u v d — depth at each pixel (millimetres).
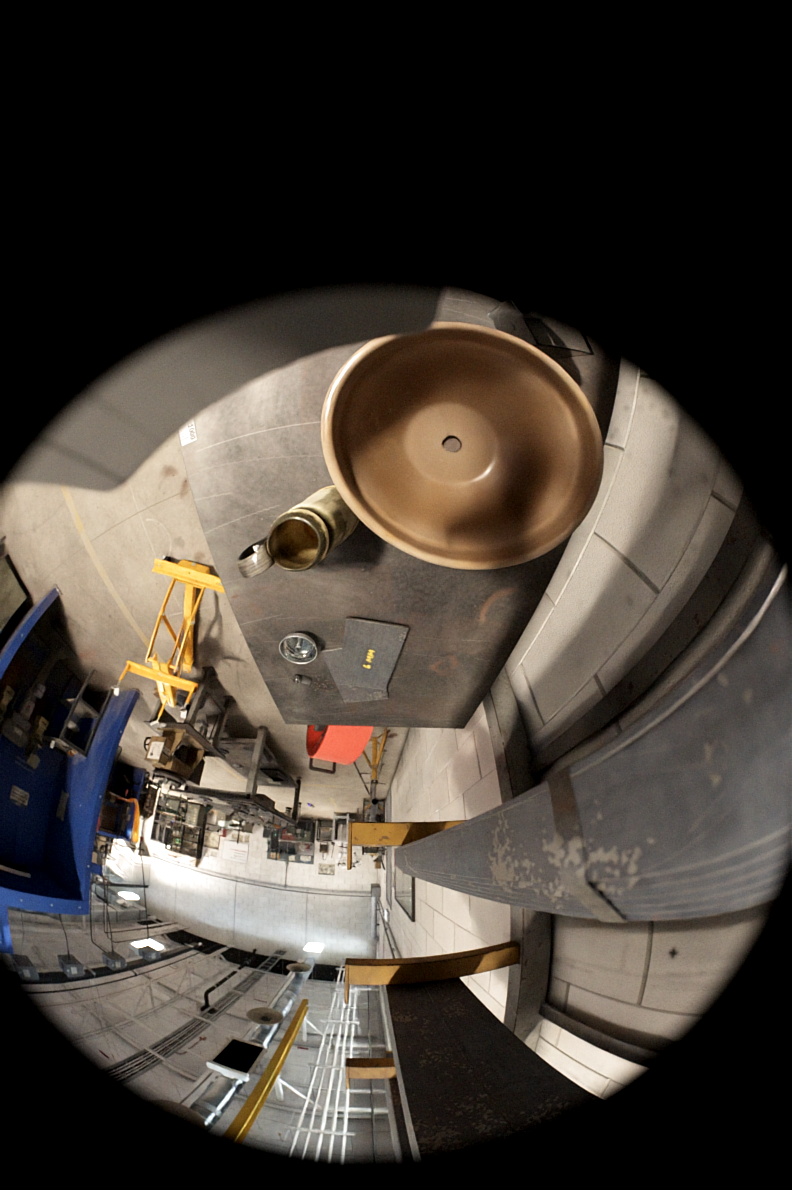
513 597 403
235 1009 3177
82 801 1388
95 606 1091
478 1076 70
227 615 1416
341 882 7718
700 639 136
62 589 830
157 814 7857
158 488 620
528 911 389
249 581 385
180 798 6314
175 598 1235
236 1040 1142
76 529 546
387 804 5131
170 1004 2103
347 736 1329
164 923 5587
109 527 670
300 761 3603
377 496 215
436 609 446
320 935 6709
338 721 814
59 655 1264
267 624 475
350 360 62
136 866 6325
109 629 1314
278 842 7770
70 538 566
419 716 781
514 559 230
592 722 354
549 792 82
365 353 55
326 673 613
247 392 110
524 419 120
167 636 1500
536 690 574
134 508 653
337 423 128
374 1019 3739
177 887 6910
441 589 407
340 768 3808
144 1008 1604
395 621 475
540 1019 232
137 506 651
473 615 451
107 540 731
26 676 969
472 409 139
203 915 6541
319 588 410
